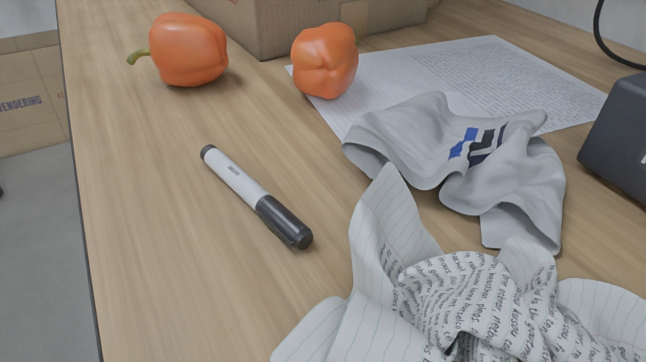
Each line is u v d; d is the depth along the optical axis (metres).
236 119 0.411
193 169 0.348
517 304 0.165
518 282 0.232
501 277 0.181
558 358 0.163
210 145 0.347
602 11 0.617
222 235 0.291
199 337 0.231
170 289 0.255
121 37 0.578
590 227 0.302
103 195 0.321
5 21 1.661
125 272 0.264
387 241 0.243
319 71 0.395
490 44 0.576
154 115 0.415
